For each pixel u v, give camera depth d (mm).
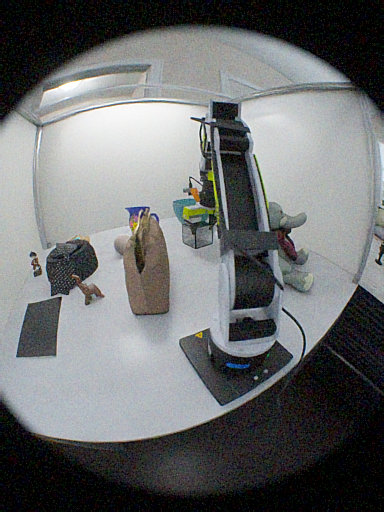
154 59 436
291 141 518
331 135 331
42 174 530
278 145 590
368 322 440
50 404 113
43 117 949
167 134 773
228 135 231
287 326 308
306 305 354
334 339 626
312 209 567
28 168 408
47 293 385
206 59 553
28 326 249
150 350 274
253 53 501
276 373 218
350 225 419
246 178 255
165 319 344
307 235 626
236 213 247
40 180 539
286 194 666
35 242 585
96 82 840
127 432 124
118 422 137
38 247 621
